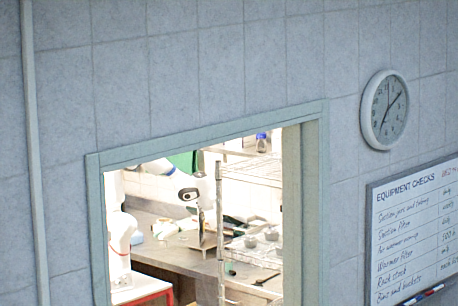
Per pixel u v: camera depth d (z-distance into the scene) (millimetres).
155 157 3001
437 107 4154
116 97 2875
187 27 3045
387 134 3864
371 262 3908
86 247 2864
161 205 6572
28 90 2624
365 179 3834
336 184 3702
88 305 2896
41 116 2690
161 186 6574
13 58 2598
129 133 2929
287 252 3754
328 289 3730
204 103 3141
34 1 2622
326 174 3628
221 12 3144
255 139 5860
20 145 2651
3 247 2651
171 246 5981
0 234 2638
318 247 3654
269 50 3333
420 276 4196
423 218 4150
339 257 3776
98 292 2902
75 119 2776
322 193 3626
